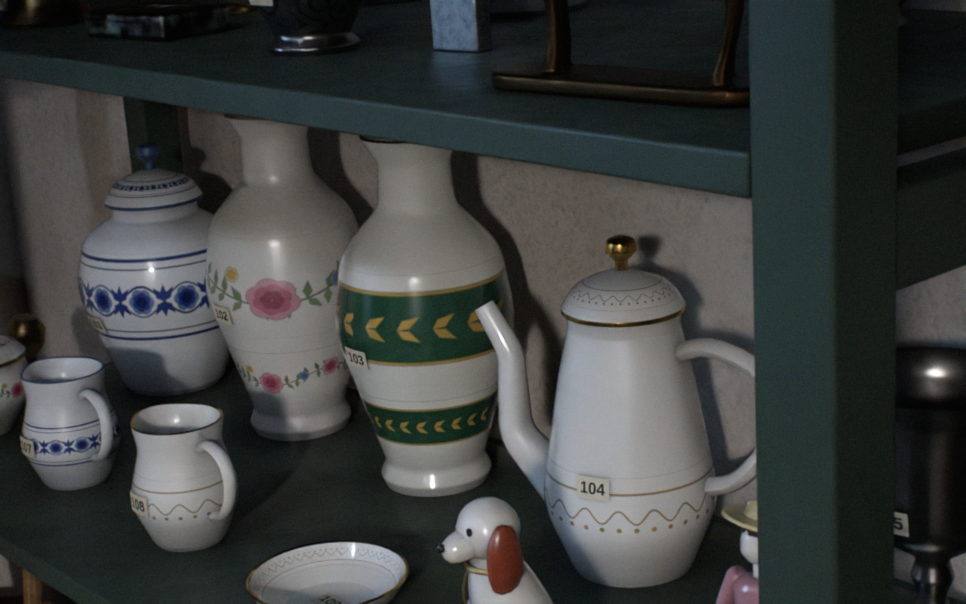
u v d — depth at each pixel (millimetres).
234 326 1410
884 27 602
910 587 1112
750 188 631
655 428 1098
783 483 651
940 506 931
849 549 646
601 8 1113
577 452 1112
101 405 1325
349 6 968
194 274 1533
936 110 703
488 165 1399
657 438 1099
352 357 1277
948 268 671
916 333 1107
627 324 1084
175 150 1710
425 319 1242
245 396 1571
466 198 1432
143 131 1685
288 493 1335
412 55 945
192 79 916
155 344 1548
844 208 605
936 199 657
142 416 1257
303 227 1383
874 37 599
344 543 1174
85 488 1372
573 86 770
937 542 942
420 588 1155
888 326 637
